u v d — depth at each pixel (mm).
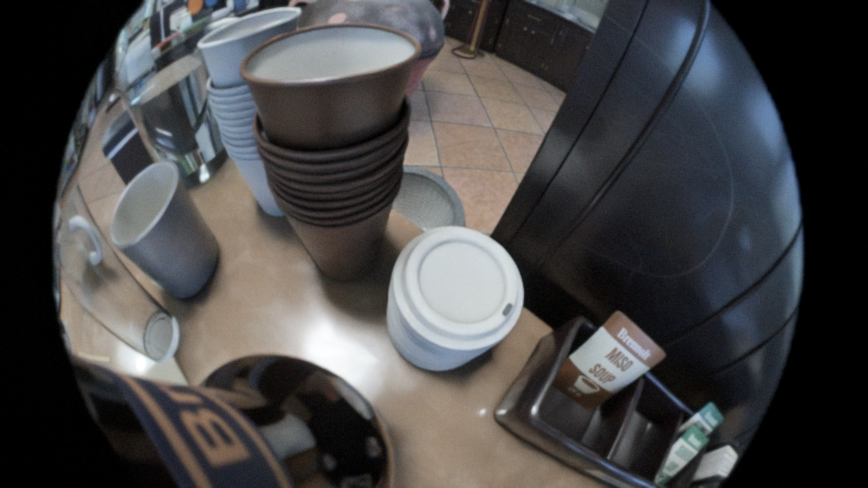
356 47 127
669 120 96
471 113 1939
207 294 196
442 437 176
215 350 175
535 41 2349
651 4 59
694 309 141
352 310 216
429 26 1029
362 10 869
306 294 215
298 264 227
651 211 135
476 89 2181
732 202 87
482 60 2638
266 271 218
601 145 135
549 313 261
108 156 625
